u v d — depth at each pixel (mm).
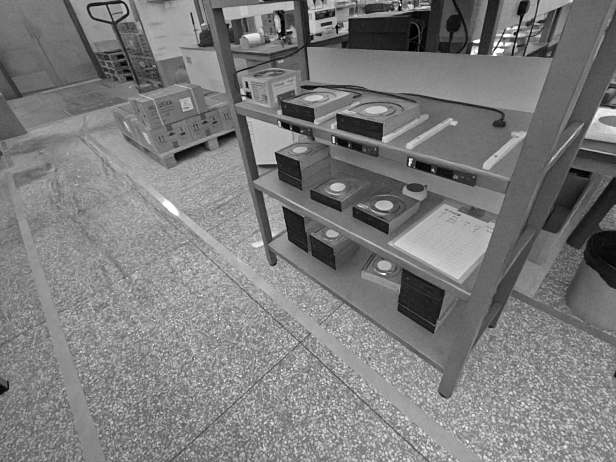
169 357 1268
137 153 3101
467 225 942
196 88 2683
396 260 885
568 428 944
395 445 953
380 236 947
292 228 1444
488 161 584
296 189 1220
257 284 1538
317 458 947
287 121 935
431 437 959
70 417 1117
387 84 1057
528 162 517
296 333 1298
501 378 1077
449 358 922
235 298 1482
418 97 968
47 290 1653
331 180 1172
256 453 973
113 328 1413
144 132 2692
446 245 883
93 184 2634
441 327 1079
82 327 1435
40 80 6304
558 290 1338
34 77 6227
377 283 1261
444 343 1031
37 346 1375
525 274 1199
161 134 2626
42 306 1564
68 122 4279
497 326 1233
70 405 1150
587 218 1449
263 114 1015
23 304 1590
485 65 822
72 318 1484
